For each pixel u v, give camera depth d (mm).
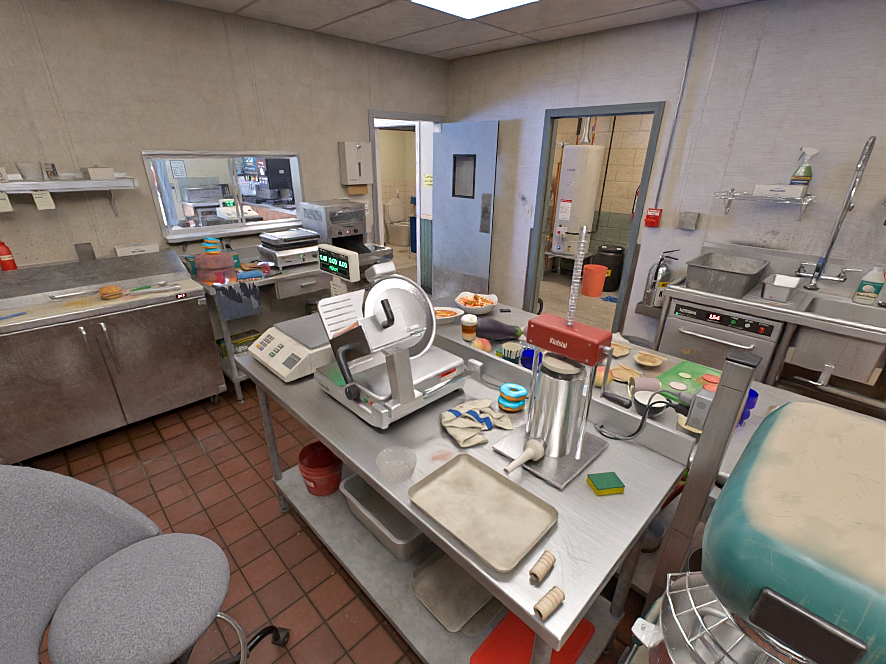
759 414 1470
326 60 3493
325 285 3283
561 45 3500
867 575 487
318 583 1834
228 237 3341
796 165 2677
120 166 2782
